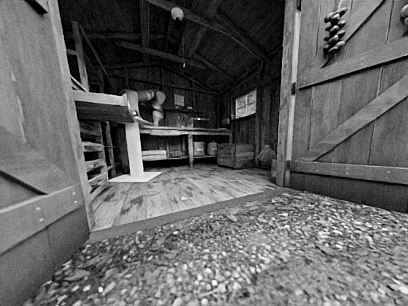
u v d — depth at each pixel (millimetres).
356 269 356
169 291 310
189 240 479
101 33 1425
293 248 428
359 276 337
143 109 2251
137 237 496
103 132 2050
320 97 773
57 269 348
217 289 307
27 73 305
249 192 942
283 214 638
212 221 594
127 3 1227
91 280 342
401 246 432
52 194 328
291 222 581
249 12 1256
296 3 834
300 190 909
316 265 368
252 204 748
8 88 269
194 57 1912
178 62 1961
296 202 769
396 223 560
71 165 411
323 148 775
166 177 1454
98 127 1037
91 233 518
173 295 303
